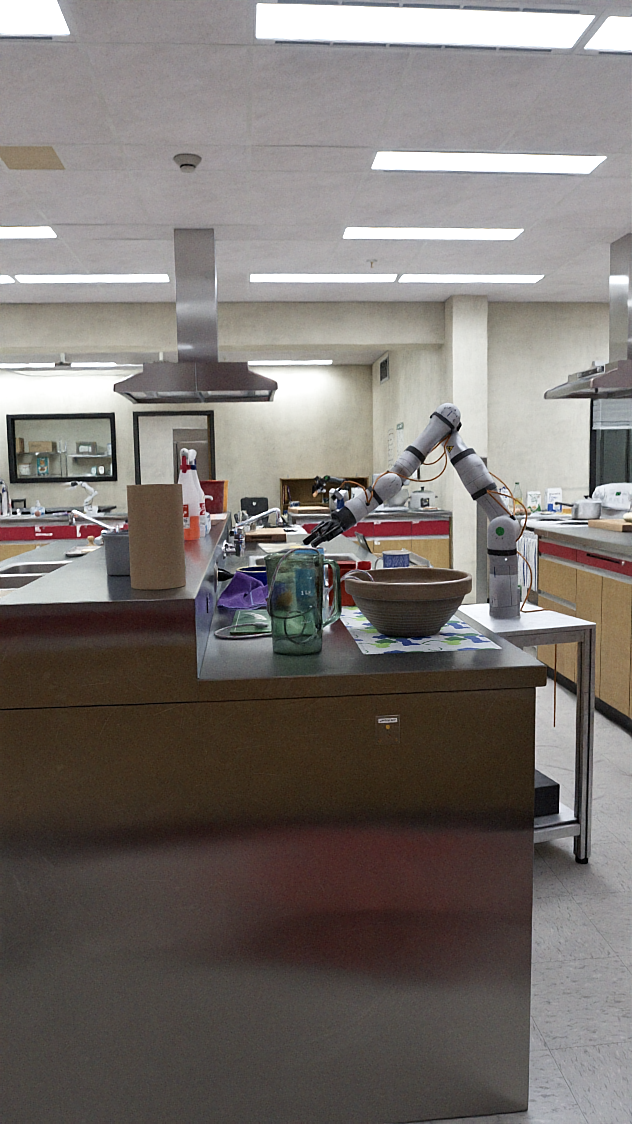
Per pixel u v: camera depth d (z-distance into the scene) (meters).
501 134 3.442
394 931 1.482
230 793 1.428
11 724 1.381
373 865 1.465
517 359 7.012
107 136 3.383
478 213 4.518
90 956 1.437
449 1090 1.527
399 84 2.973
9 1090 1.450
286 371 10.831
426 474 7.807
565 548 4.379
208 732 1.413
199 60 2.771
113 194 4.094
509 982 1.514
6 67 2.779
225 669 1.470
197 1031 1.470
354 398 10.947
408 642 1.667
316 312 6.822
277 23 2.559
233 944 1.458
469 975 1.505
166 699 1.399
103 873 1.423
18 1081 1.450
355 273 5.851
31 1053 1.446
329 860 1.457
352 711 1.431
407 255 5.387
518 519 6.537
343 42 2.672
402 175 3.912
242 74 2.877
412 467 2.568
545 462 7.130
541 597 4.762
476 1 2.440
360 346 7.019
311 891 1.460
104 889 1.426
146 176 3.854
